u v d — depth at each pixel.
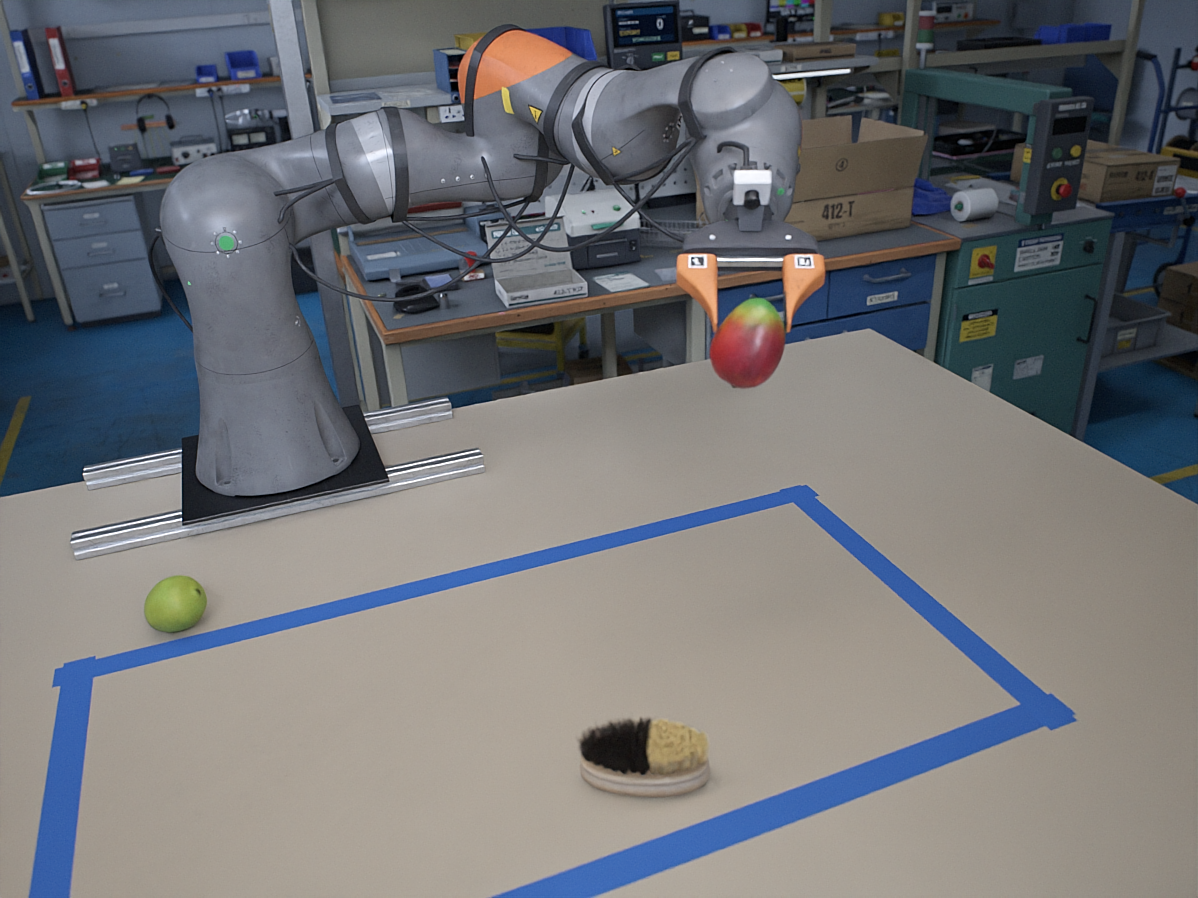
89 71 5.033
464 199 1.363
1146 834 0.838
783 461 1.472
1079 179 2.694
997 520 1.300
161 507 1.425
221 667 1.095
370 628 1.149
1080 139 2.636
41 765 0.967
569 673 1.063
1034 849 0.831
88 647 1.136
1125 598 1.137
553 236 2.436
